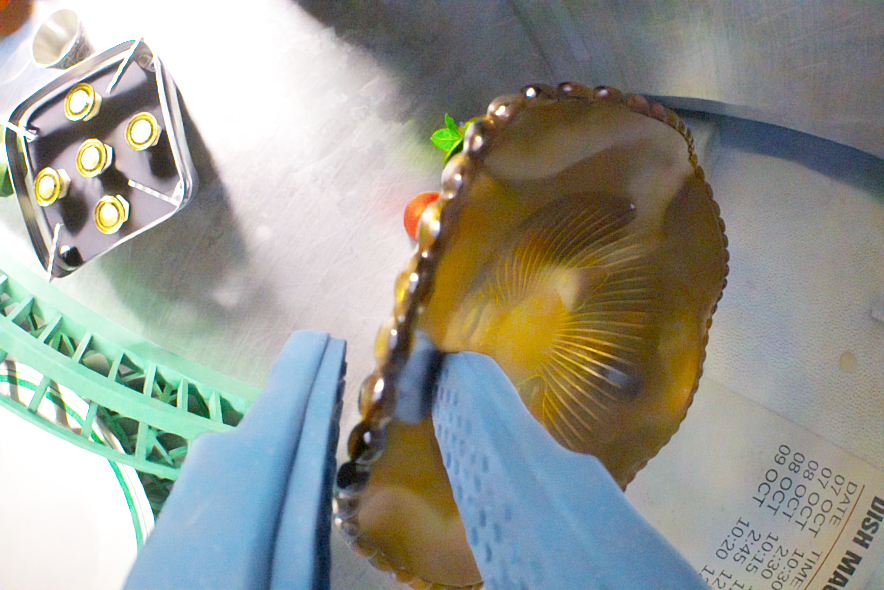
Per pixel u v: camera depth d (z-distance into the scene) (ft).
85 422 0.414
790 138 0.881
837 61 0.405
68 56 0.195
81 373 0.360
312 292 0.989
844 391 0.533
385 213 1.063
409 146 1.023
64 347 0.449
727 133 1.067
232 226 0.751
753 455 0.633
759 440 0.641
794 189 0.822
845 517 0.382
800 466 0.537
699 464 0.710
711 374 0.802
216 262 0.751
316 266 0.969
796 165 0.839
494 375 0.193
